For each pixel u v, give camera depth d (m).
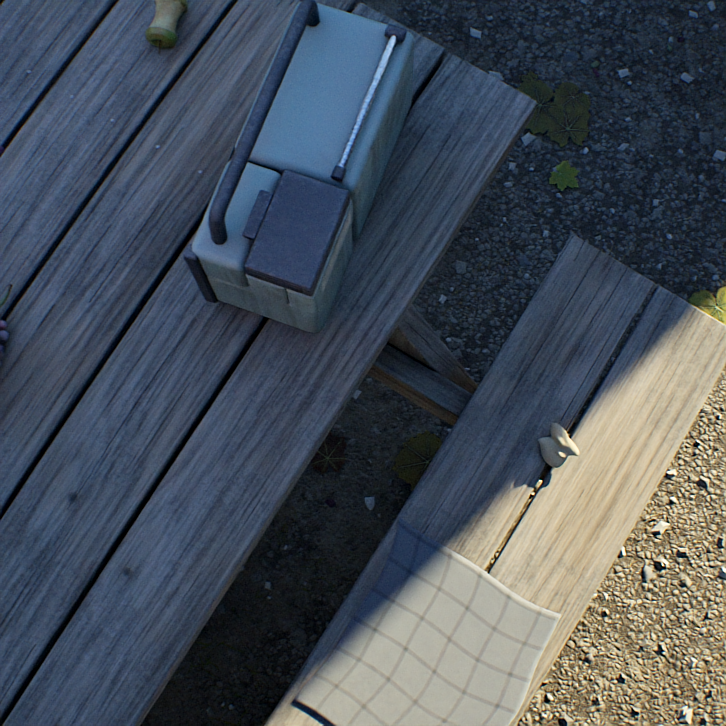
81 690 1.222
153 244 1.333
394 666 1.533
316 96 1.188
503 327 2.081
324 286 1.190
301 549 1.995
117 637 1.234
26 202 1.347
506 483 1.588
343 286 1.320
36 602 1.243
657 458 1.593
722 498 2.008
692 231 2.118
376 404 2.052
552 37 2.209
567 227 2.122
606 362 1.624
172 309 1.316
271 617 1.971
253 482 1.271
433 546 1.568
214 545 1.256
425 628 1.544
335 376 1.297
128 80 1.381
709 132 2.163
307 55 1.199
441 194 1.343
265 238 1.138
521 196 2.136
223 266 1.156
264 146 1.177
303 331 1.308
